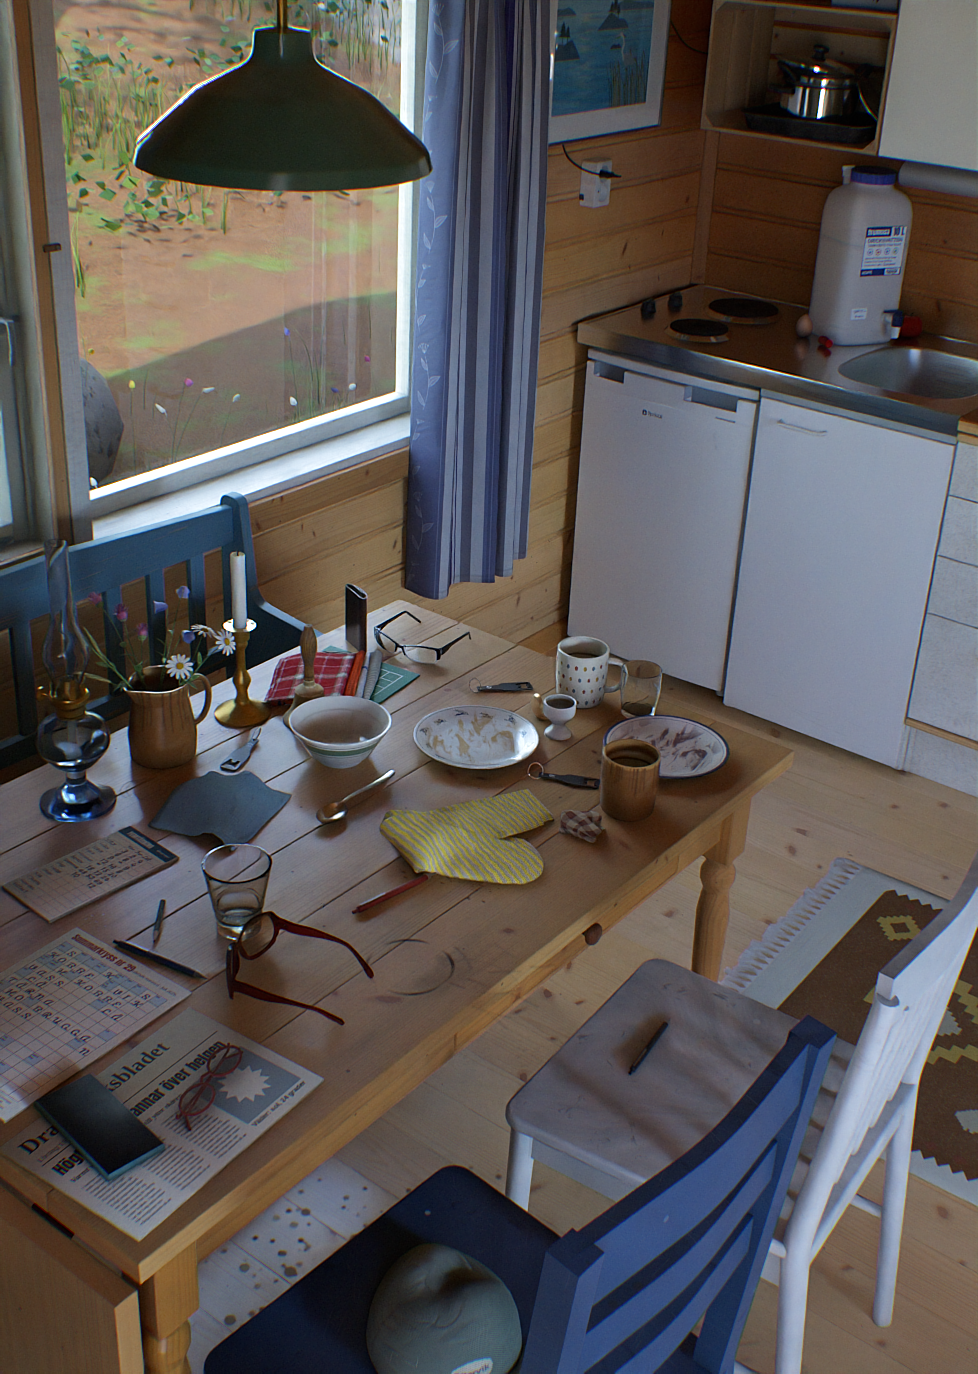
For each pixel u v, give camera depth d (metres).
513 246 3.483
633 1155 2.055
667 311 4.109
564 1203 2.584
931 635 3.647
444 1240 1.916
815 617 3.823
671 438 3.907
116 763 2.310
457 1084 2.821
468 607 4.017
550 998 3.044
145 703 2.255
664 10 3.844
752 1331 2.375
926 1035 2.154
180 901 2.019
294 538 3.405
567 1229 2.535
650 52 3.853
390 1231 1.925
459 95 3.210
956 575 3.558
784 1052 1.498
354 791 2.271
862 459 3.605
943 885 3.441
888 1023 1.735
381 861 2.118
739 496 3.856
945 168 3.828
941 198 3.901
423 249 3.382
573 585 4.275
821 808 3.699
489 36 3.242
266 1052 1.769
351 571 3.595
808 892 3.387
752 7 3.887
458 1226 1.936
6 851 2.101
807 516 3.743
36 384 2.757
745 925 3.280
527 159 3.413
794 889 3.403
